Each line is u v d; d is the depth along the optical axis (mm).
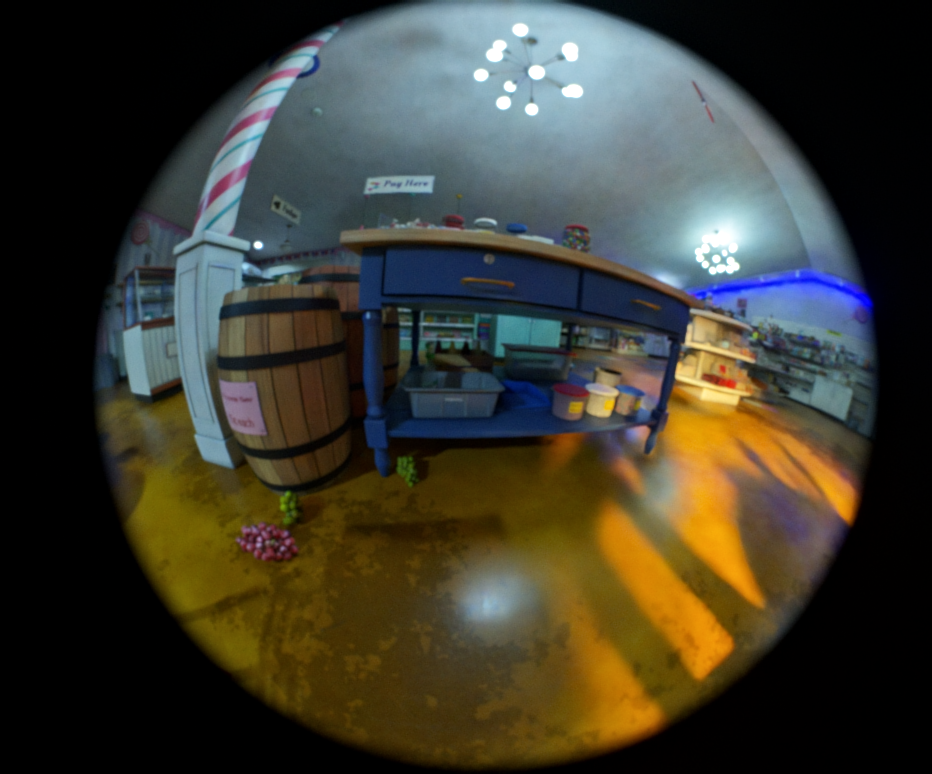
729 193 1447
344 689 107
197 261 316
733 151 761
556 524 596
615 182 2335
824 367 1578
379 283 556
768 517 377
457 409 825
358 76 675
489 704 133
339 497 601
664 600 289
